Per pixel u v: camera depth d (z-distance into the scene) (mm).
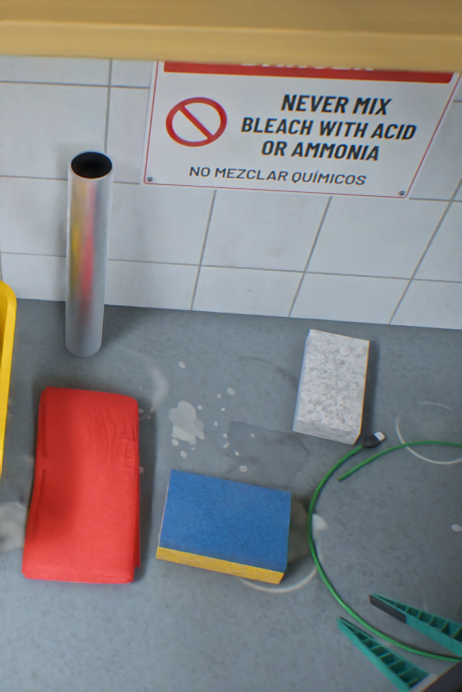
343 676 715
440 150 746
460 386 882
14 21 427
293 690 710
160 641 739
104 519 783
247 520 758
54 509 807
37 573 770
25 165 820
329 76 698
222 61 429
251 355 916
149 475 835
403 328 929
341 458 831
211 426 866
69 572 765
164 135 767
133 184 822
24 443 863
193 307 955
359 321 938
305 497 814
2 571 783
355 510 804
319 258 869
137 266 913
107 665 729
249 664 724
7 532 806
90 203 743
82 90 744
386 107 715
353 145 749
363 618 743
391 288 891
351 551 780
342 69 692
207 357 917
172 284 929
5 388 770
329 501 811
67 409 848
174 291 938
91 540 777
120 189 829
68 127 778
